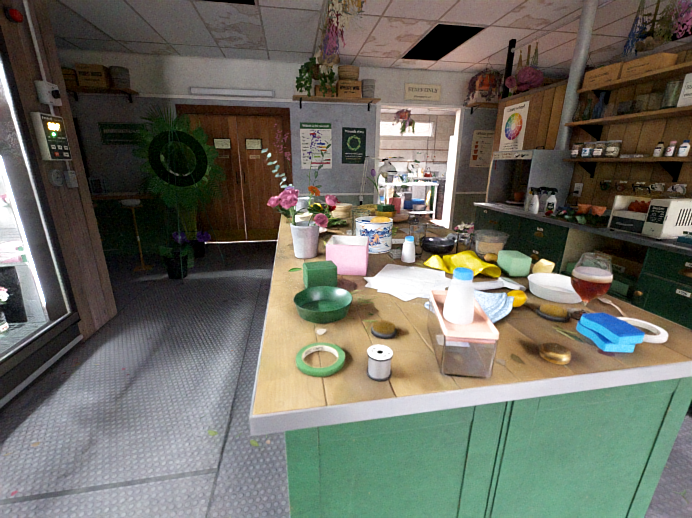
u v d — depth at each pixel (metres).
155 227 4.371
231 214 5.098
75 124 4.290
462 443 0.686
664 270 1.759
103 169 4.539
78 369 2.012
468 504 0.744
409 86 4.914
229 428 1.578
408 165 9.719
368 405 0.555
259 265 4.074
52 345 2.013
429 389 0.585
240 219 5.146
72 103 4.251
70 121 2.266
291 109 4.733
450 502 0.737
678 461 1.415
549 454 0.748
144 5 2.938
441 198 7.242
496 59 4.410
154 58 4.263
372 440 0.639
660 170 2.255
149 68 4.286
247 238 5.255
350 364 0.656
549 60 4.441
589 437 0.755
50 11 3.046
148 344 2.291
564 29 3.415
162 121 3.313
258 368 0.644
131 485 1.293
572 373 0.632
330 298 0.953
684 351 0.708
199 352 2.198
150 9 3.015
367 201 5.343
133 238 4.366
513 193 3.493
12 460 1.398
